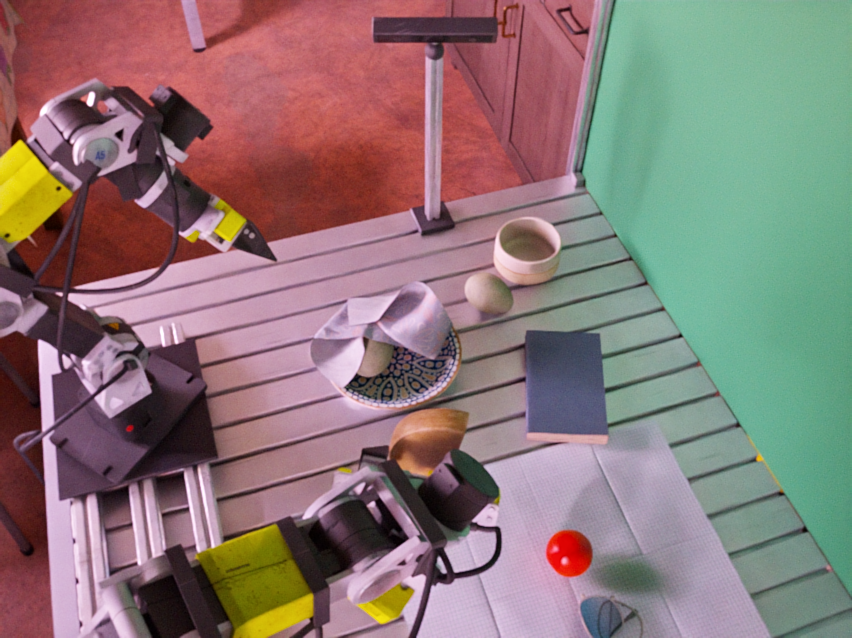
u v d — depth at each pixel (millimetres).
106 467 1061
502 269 1306
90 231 2532
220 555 604
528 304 1295
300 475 1110
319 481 1102
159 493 1089
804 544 1048
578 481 1104
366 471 674
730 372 1152
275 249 1365
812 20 834
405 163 2734
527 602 1001
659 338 1256
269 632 605
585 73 1312
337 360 1181
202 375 1207
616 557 1037
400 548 635
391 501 675
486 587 1013
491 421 1165
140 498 1053
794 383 1015
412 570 668
